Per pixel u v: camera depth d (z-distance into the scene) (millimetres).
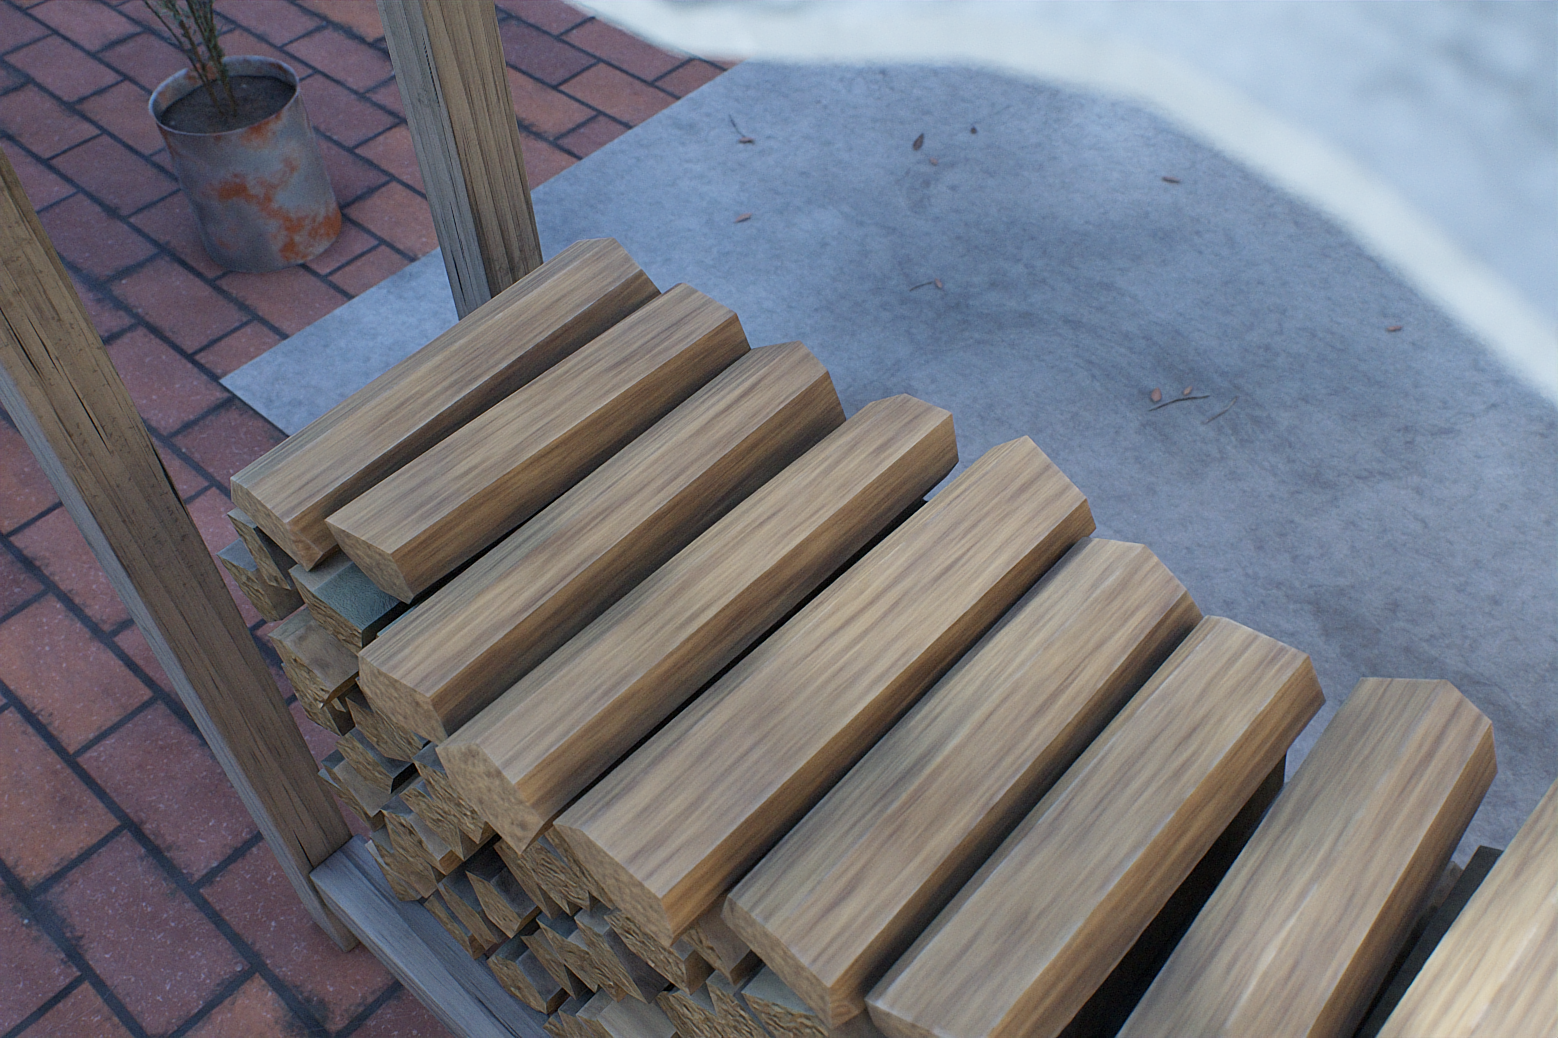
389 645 651
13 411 780
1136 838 567
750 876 579
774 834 599
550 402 745
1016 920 547
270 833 1103
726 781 590
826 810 595
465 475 713
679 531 708
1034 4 163
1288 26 155
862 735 621
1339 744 607
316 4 2332
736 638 655
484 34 854
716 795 587
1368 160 143
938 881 570
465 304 1001
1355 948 538
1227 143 151
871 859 566
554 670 629
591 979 862
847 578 666
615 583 686
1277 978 526
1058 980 538
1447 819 583
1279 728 613
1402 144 145
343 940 1221
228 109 1798
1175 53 150
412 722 650
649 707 629
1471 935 545
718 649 649
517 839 612
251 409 1697
